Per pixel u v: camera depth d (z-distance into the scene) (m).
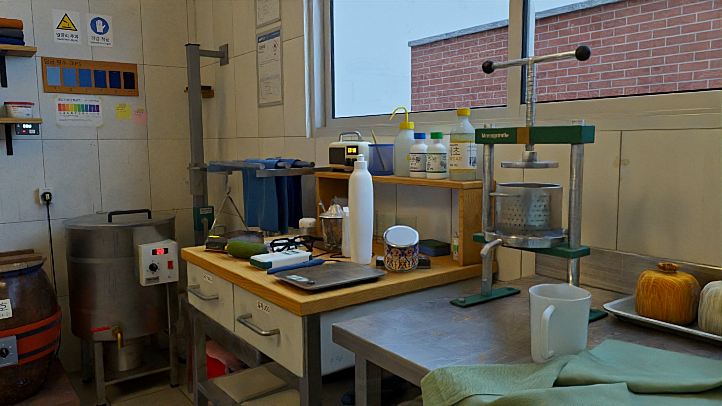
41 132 2.707
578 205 0.967
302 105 2.234
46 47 2.690
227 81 2.813
